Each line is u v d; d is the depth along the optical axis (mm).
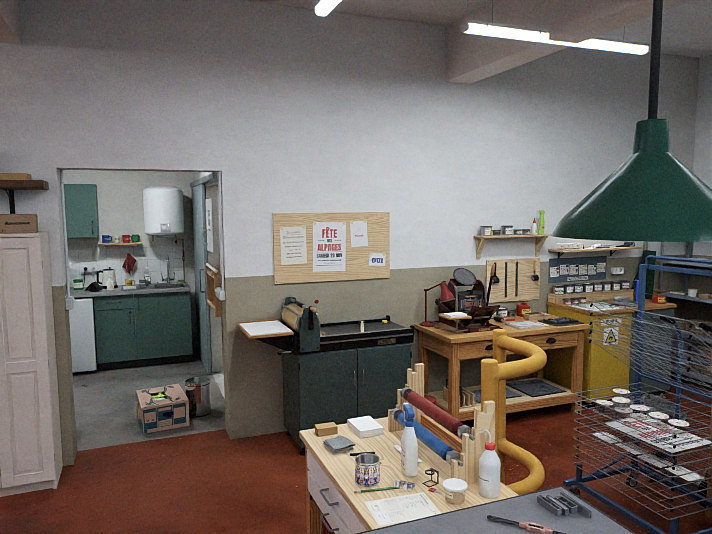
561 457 4135
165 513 3412
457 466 1942
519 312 5283
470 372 5275
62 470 3986
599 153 5600
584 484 3450
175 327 6629
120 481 3817
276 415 4611
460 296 4781
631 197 955
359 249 4730
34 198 3833
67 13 3805
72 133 3881
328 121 4543
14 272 3509
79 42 3847
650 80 1016
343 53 4537
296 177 4489
